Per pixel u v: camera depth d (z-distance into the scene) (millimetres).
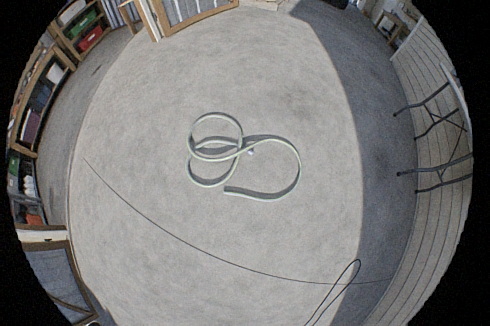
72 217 476
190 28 830
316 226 514
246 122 613
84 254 421
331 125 618
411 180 546
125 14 576
